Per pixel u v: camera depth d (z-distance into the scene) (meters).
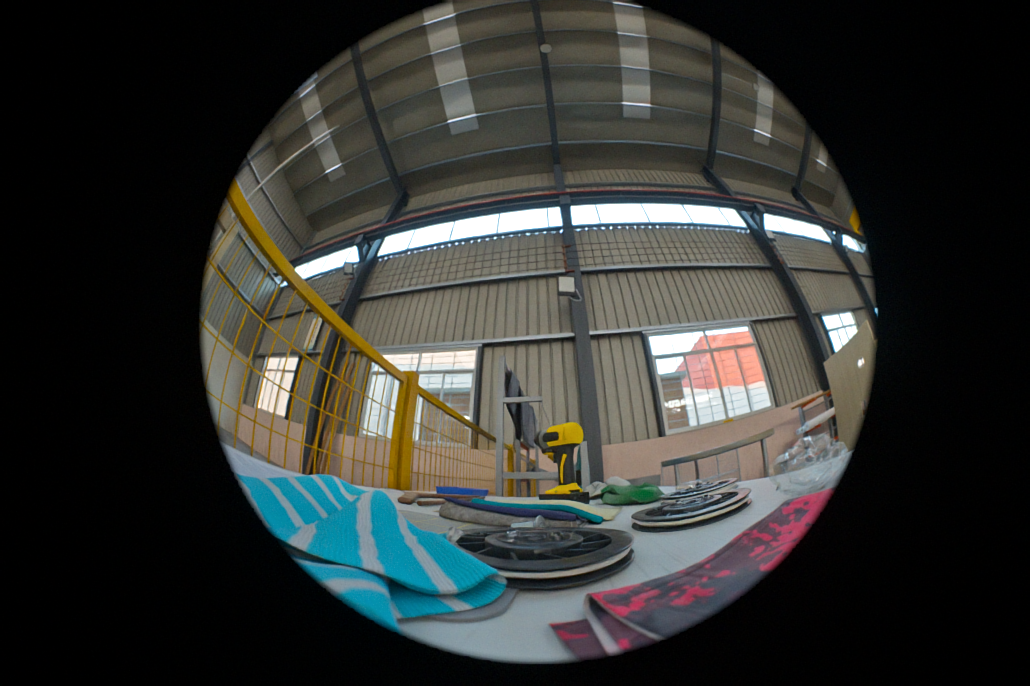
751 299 5.445
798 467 2.832
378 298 6.837
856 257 5.731
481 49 5.154
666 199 6.283
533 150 8.515
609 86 6.347
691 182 8.339
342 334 0.629
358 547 0.068
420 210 8.951
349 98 5.517
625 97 6.627
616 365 5.092
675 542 0.140
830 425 2.827
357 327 6.395
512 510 0.278
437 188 9.541
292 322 7.032
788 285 5.171
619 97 6.657
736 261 6.156
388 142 7.458
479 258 7.067
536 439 0.680
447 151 8.311
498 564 0.099
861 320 4.294
